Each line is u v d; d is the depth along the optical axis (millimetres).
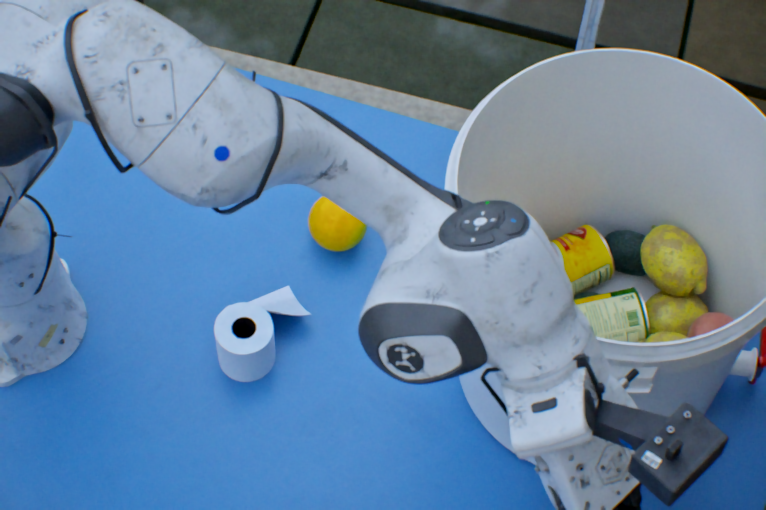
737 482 1633
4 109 1066
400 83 3035
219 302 1740
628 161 1643
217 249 1780
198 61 1063
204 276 1758
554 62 1487
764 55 3120
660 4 3188
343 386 1685
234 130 1062
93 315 1724
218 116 1057
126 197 1816
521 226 1072
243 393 1676
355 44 3088
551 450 1090
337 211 1730
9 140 1081
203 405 1666
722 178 1564
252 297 1745
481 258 1059
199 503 1600
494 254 1057
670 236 1644
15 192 1415
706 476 1637
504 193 1637
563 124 1585
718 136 1528
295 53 3086
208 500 1603
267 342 1630
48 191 1817
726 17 3175
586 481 1165
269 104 1099
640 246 1699
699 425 1059
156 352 1700
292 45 3083
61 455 1624
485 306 1079
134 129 1055
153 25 1059
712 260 1662
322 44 3085
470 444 1651
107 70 1041
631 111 1570
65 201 1810
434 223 1183
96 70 1043
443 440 1653
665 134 1582
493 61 3076
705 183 1597
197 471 1621
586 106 1565
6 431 1637
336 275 1766
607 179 1678
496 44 3102
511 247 1060
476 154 1500
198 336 1714
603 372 1135
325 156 1159
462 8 3157
